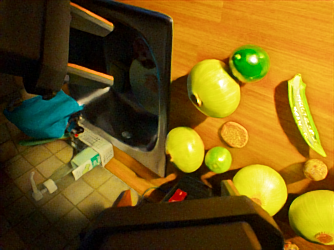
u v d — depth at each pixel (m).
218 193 0.553
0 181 0.782
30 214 0.701
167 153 0.499
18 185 0.773
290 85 0.342
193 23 0.404
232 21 0.361
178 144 0.475
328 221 0.342
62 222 0.684
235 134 0.454
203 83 0.357
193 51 0.431
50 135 0.760
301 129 0.366
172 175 0.668
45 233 0.658
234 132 0.454
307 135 0.361
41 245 0.633
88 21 0.276
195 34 0.412
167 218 0.142
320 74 0.321
